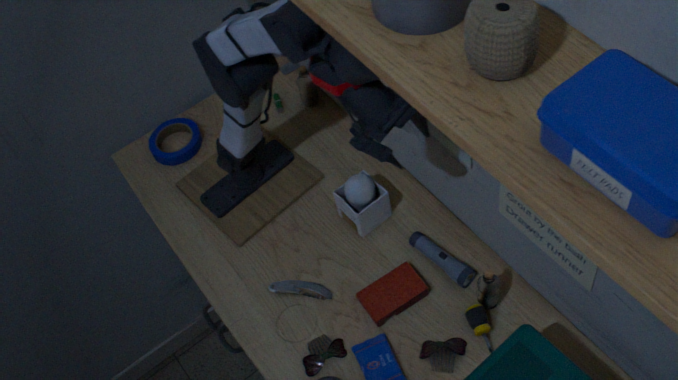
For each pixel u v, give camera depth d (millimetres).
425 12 712
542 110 603
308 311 1183
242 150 1187
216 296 1191
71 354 1657
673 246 580
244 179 1298
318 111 1478
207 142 1413
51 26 1147
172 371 1932
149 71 1371
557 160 634
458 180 1229
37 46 1148
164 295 1809
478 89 688
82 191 1410
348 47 739
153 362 1923
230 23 913
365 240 1279
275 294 1200
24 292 1432
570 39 740
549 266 1140
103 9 1210
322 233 1285
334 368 1120
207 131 1432
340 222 1302
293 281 1210
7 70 1126
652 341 1015
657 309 550
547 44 734
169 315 1873
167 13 1323
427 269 1246
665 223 564
